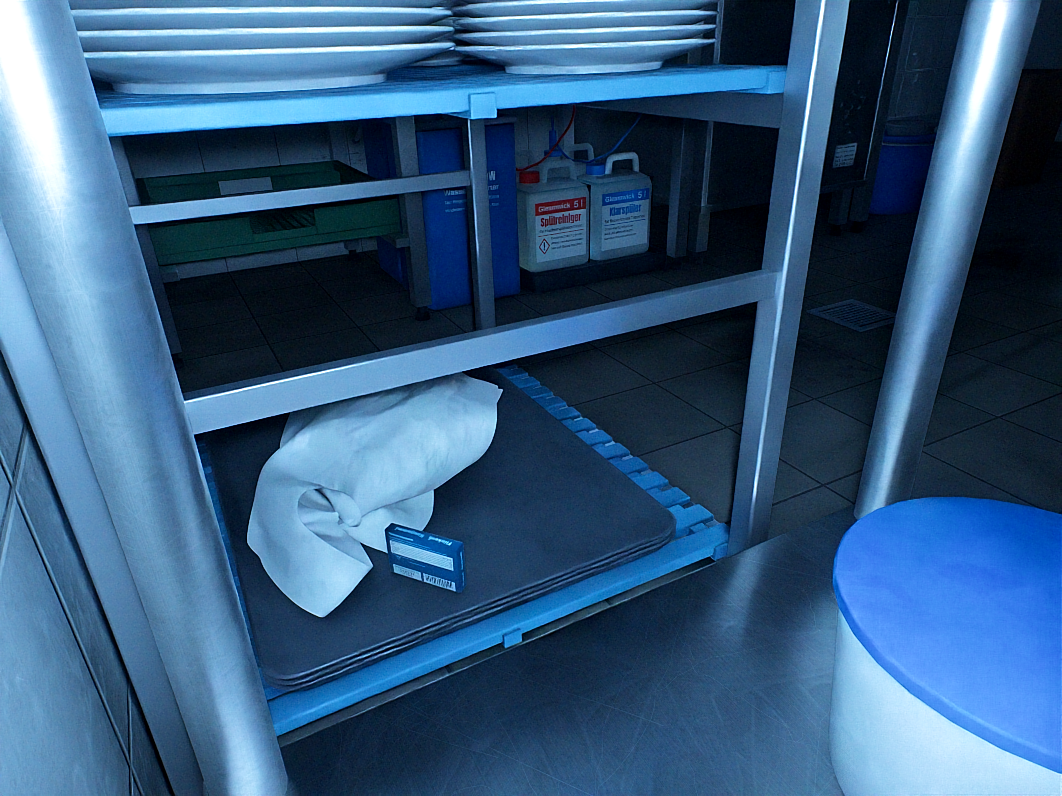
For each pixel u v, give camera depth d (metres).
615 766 0.426
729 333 1.560
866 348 1.465
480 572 0.622
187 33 0.347
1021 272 1.871
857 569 0.378
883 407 0.579
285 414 0.900
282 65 0.379
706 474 1.065
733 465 1.085
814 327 1.576
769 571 0.574
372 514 0.658
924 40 3.039
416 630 0.544
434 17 0.436
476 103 0.398
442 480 0.698
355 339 1.592
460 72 0.574
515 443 0.818
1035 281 1.804
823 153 0.502
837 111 2.011
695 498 1.011
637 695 0.471
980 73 0.458
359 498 0.642
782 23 1.810
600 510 0.698
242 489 0.750
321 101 0.364
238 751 0.377
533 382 0.994
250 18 0.356
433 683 0.484
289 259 2.163
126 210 0.272
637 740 0.441
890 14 1.964
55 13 0.235
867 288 1.798
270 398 0.389
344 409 0.727
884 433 0.583
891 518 0.416
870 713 0.358
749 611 0.536
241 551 0.647
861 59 1.978
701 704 0.463
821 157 0.502
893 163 2.401
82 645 0.396
